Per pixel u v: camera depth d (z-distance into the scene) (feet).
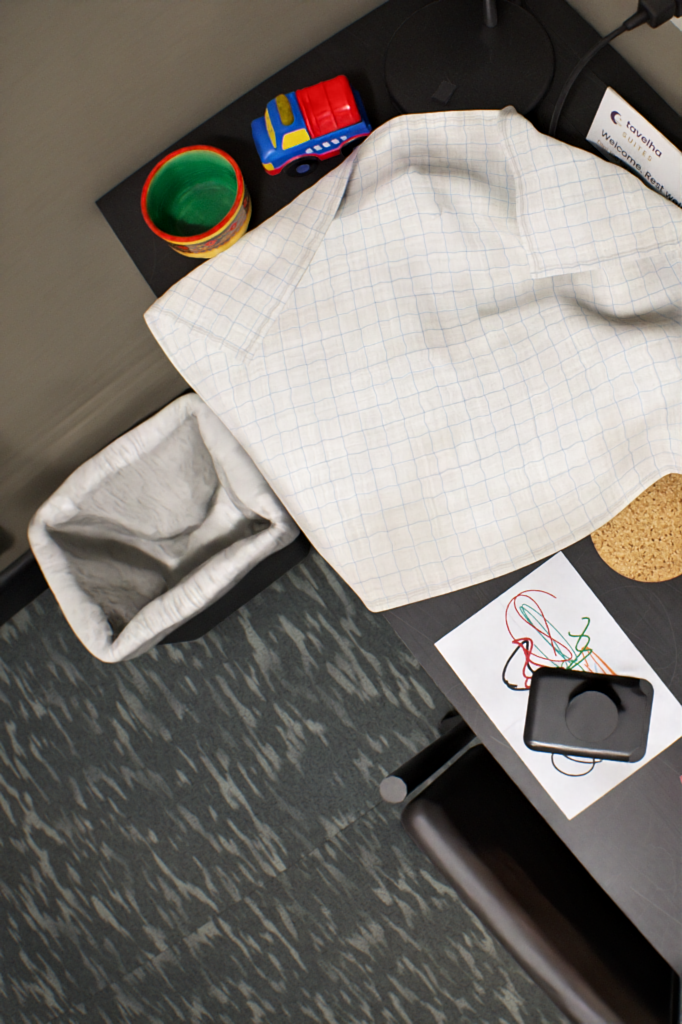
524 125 2.771
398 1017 4.586
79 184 2.875
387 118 3.046
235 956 4.653
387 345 2.795
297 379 2.796
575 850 2.537
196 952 4.651
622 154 2.948
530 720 2.605
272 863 4.785
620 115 2.856
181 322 2.853
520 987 4.634
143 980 4.598
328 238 2.869
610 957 2.561
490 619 2.686
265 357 2.811
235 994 4.597
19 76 2.333
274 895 4.743
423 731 4.963
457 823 2.419
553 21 3.134
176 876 4.755
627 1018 2.291
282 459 2.767
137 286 3.571
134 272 3.483
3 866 4.729
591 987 2.285
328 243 2.867
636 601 2.699
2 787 4.842
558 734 2.593
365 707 4.990
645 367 2.560
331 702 4.995
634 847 2.539
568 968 2.284
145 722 4.954
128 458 4.245
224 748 4.929
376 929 4.707
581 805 2.566
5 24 2.151
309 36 3.060
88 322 3.526
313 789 4.885
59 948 4.623
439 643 2.670
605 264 2.782
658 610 2.693
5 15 2.127
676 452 2.678
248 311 2.838
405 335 2.798
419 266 2.870
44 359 3.505
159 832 4.812
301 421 2.768
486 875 2.342
